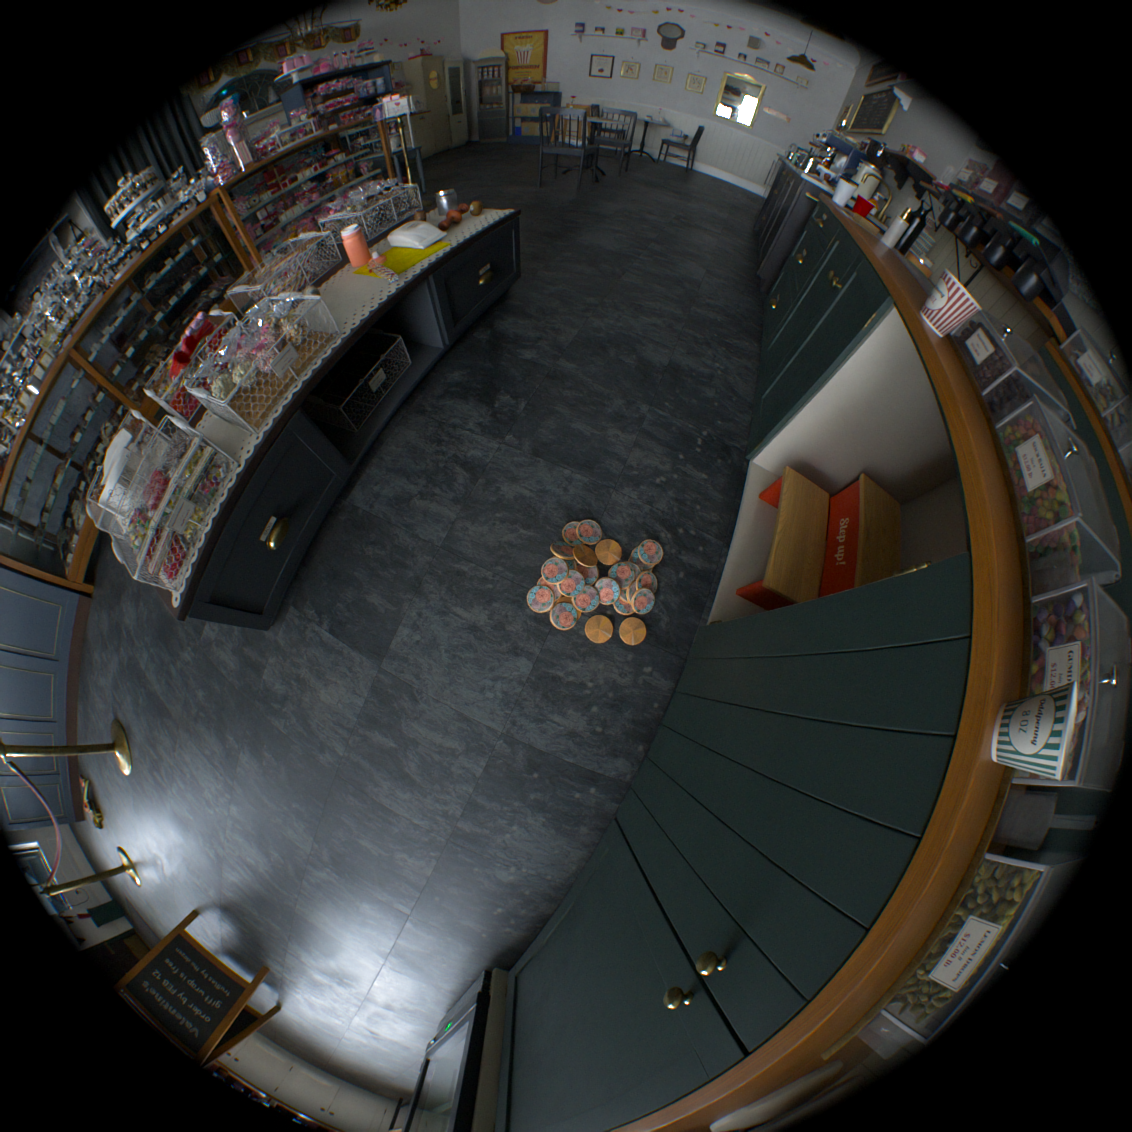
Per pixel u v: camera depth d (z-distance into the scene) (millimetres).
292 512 811
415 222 755
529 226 1591
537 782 877
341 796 825
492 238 917
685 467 1133
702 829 431
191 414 635
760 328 1397
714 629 795
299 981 495
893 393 500
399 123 888
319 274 790
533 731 914
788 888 214
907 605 260
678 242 1626
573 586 982
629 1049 142
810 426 760
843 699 311
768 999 106
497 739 904
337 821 799
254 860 699
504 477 1096
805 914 167
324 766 846
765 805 341
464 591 1003
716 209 1991
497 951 696
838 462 800
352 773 849
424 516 1055
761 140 1618
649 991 237
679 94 1365
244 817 750
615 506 1085
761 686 503
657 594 1021
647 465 1127
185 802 710
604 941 424
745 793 394
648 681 958
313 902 685
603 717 930
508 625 985
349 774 847
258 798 783
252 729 849
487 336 1264
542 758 896
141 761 710
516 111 2114
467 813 843
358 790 836
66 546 651
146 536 433
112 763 646
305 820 786
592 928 492
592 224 1631
